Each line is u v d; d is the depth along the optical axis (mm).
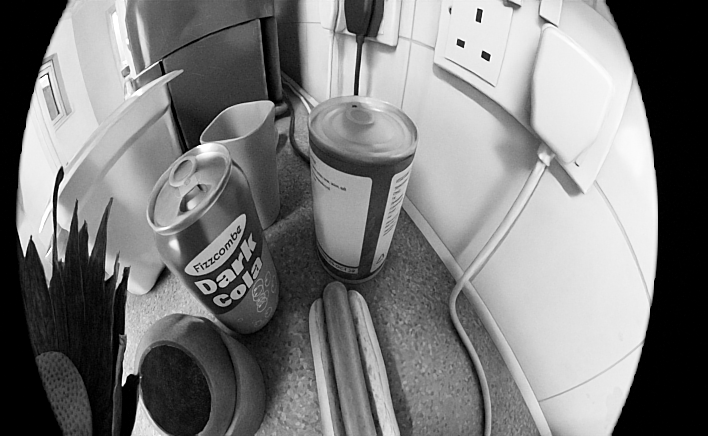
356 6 144
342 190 112
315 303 133
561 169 63
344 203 118
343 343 114
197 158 93
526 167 90
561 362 64
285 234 206
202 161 91
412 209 223
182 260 69
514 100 77
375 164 98
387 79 195
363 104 141
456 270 178
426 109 163
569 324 62
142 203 119
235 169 91
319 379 109
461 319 153
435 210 194
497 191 119
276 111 340
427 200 201
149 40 130
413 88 168
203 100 244
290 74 507
